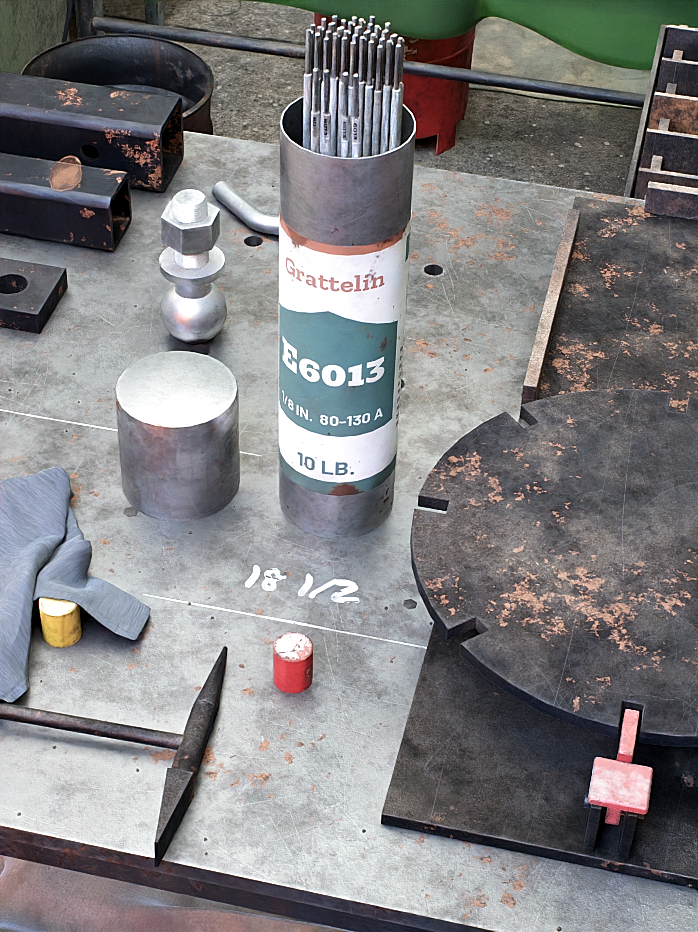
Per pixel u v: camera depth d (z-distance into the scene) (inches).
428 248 58.04
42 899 69.09
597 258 57.46
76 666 44.03
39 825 40.41
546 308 53.65
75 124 58.81
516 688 39.04
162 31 116.63
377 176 40.37
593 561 42.03
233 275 56.58
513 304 55.88
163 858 39.84
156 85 113.73
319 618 45.50
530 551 42.21
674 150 69.96
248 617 45.45
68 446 50.18
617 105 134.76
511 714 42.79
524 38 142.15
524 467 44.46
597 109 134.55
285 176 41.26
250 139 129.82
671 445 45.26
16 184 56.53
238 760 41.98
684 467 44.64
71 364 52.95
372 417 45.18
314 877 39.59
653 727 38.27
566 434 45.46
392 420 45.99
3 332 54.01
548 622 40.50
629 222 59.08
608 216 59.31
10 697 42.74
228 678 43.89
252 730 42.68
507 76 113.32
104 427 50.83
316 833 40.48
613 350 53.85
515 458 44.70
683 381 52.83
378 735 42.68
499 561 41.93
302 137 42.56
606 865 39.82
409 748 41.91
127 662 44.18
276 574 46.62
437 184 60.92
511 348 54.19
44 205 56.58
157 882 41.85
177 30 116.54
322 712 43.17
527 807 40.72
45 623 44.07
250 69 137.47
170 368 47.60
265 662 44.32
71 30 141.24
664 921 39.00
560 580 41.52
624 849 39.50
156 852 39.17
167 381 47.19
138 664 44.14
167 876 41.59
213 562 46.90
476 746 42.02
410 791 40.96
